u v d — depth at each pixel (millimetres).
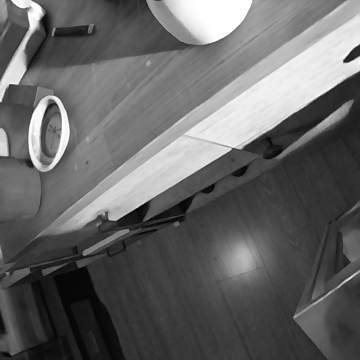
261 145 423
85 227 470
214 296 1066
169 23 177
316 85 272
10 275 943
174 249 1180
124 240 998
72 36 313
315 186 843
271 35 171
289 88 254
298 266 874
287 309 891
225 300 1037
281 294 906
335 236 571
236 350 1004
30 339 1086
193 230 1122
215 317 1063
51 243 484
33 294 1205
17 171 325
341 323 237
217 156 383
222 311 1044
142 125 241
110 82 266
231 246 1023
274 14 169
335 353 238
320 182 833
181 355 1166
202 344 1099
